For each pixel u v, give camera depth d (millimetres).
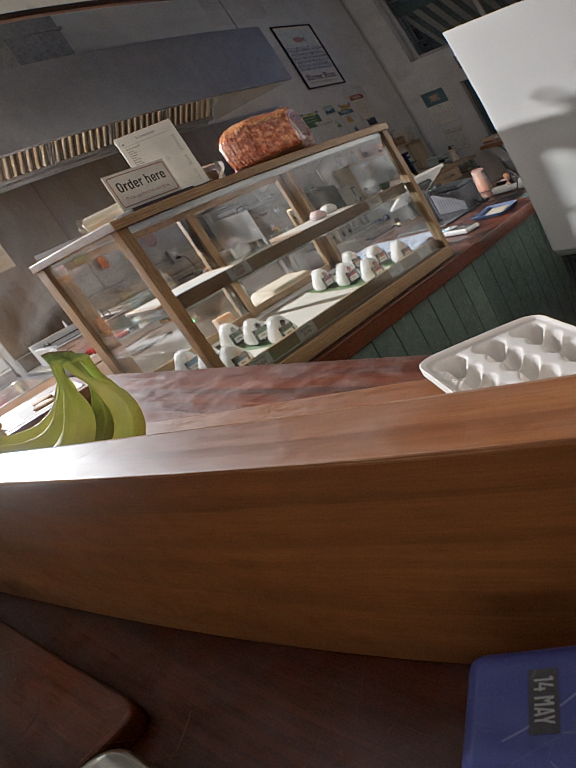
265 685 315
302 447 231
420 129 5429
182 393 944
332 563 254
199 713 309
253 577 292
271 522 250
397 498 209
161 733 302
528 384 204
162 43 2625
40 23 2687
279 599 298
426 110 5234
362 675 296
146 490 274
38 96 2235
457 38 1411
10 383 2931
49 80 2262
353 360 770
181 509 273
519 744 125
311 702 290
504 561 209
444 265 1552
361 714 270
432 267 1544
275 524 250
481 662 157
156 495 274
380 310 1389
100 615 447
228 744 279
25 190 3033
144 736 304
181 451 277
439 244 1597
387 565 239
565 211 1614
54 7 1311
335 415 246
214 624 359
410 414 220
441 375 404
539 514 187
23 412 1337
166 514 282
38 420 1080
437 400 222
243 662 340
